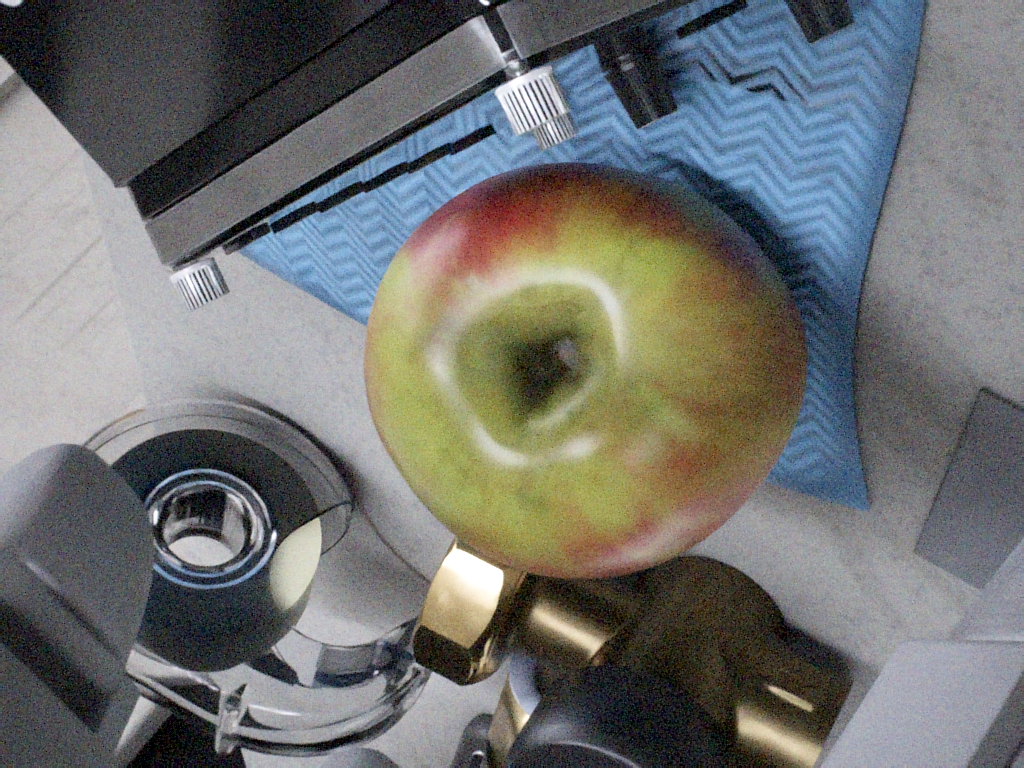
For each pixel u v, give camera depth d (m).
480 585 0.451
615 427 0.349
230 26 0.287
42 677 0.241
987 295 0.368
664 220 0.356
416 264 0.364
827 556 0.444
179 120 0.308
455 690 0.578
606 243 0.352
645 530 0.357
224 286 0.330
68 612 0.241
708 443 0.351
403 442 0.367
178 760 0.853
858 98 0.351
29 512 0.245
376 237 0.454
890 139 0.353
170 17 0.293
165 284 0.519
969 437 0.393
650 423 0.348
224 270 0.500
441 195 0.431
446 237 0.362
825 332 0.395
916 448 0.405
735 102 0.368
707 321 0.350
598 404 0.351
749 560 0.461
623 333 0.350
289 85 0.289
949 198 0.357
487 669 0.465
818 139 0.363
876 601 0.445
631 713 0.425
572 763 0.426
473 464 0.360
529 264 0.354
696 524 0.362
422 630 0.457
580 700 0.430
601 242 0.352
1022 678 0.149
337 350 0.496
